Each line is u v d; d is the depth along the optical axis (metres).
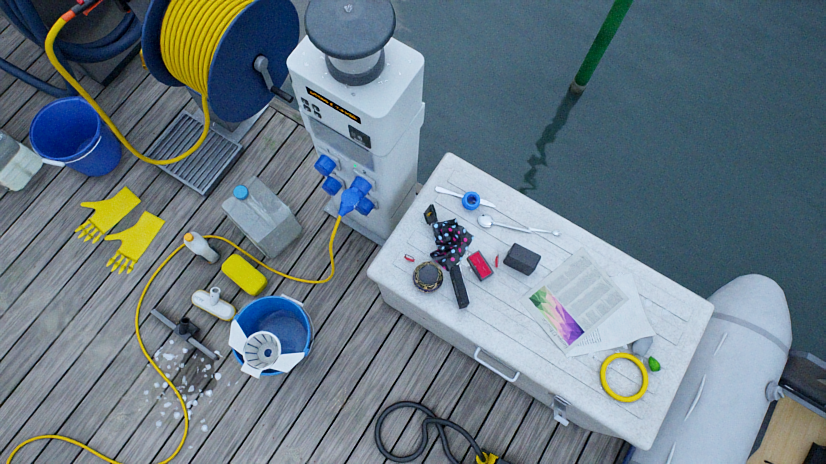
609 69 3.176
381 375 2.192
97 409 2.135
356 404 2.157
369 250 2.351
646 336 1.658
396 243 1.780
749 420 1.856
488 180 1.854
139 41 2.576
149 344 2.215
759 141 3.049
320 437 2.117
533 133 3.040
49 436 2.091
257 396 2.159
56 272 2.299
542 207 1.829
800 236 2.881
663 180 2.966
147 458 2.083
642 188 2.949
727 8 3.323
